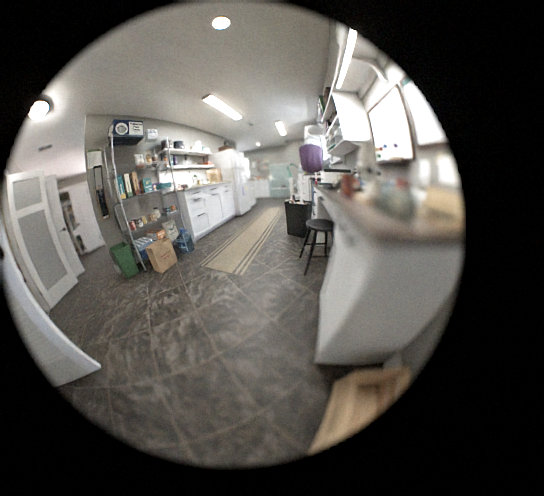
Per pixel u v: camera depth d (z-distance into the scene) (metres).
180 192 1.937
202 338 0.698
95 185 1.086
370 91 0.253
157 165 1.760
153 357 0.536
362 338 0.247
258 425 0.176
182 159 2.461
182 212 2.080
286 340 0.601
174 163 2.132
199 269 1.479
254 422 0.195
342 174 0.487
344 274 0.395
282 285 1.051
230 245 1.936
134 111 1.232
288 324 0.702
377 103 0.258
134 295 1.108
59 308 0.654
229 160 2.892
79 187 2.216
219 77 1.038
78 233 2.540
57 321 0.472
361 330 0.244
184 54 0.531
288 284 1.045
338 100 0.533
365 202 0.333
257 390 0.358
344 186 0.496
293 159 4.602
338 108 0.573
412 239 0.113
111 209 1.404
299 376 0.374
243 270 1.347
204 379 0.437
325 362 0.382
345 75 0.279
